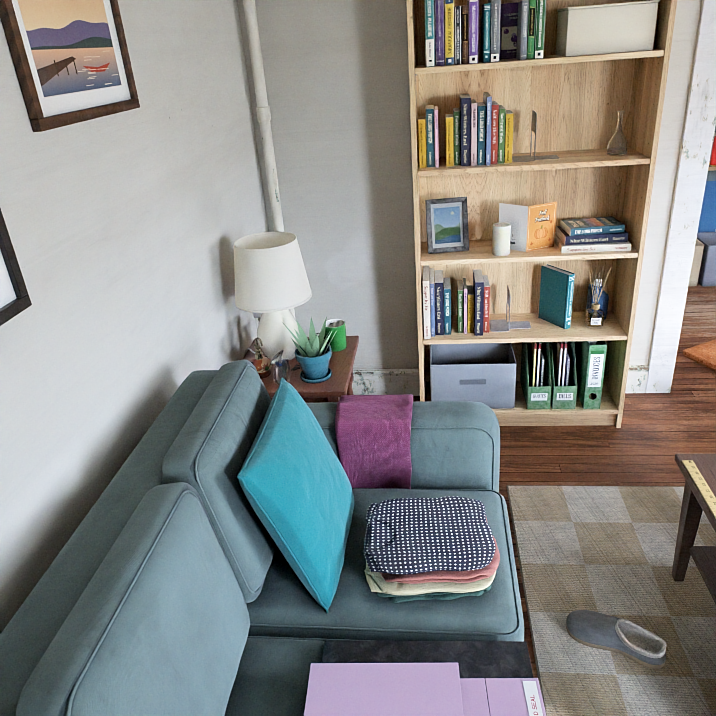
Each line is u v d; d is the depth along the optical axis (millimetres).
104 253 1407
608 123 2423
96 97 1370
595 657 1731
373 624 1369
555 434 2701
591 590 1937
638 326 2820
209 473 1257
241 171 2414
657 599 1889
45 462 1183
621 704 1607
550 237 2490
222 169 2198
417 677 1170
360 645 1296
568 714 1594
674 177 2523
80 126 1321
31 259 1153
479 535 1436
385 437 1722
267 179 2617
